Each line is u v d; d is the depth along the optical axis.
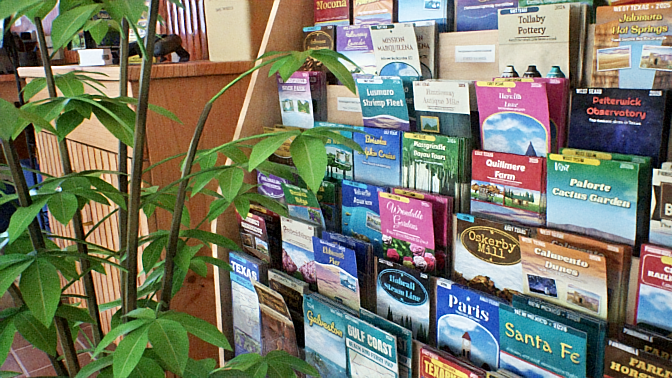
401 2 0.942
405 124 0.865
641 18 0.640
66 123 0.637
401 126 0.873
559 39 0.695
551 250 0.618
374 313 0.880
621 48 0.661
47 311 0.534
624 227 0.605
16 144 3.215
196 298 1.224
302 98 1.046
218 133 1.194
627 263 0.600
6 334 0.597
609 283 0.609
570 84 0.718
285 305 0.915
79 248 0.757
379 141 0.888
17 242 0.699
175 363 0.528
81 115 0.647
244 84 1.217
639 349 0.531
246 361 0.764
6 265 0.610
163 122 1.111
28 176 2.356
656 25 0.629
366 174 0.923
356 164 0.938
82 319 0.641
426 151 0.811
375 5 0.992
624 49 0.659
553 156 0.644
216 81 1.172
